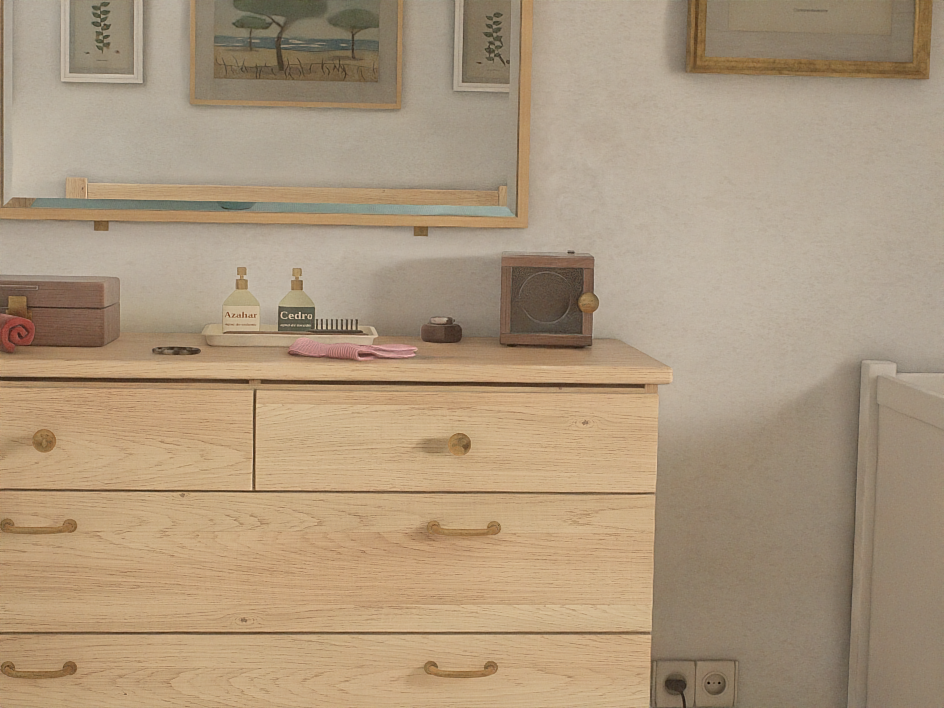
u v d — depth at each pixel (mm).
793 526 3474
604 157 3381
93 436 2857
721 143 3397
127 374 2845
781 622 3489
